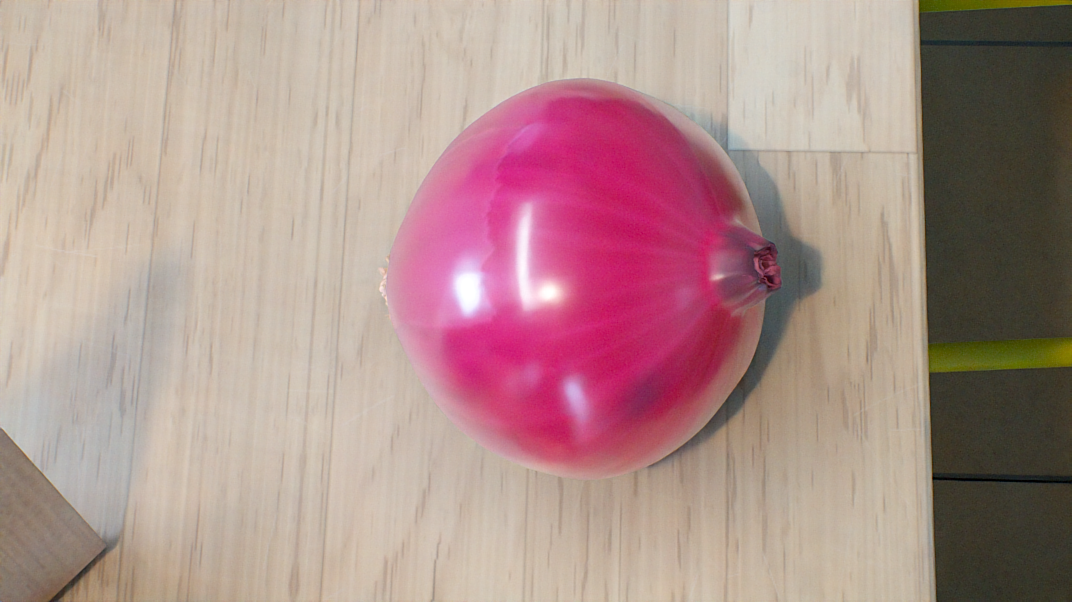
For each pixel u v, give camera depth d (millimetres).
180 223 494
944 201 1470
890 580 463
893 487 470
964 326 1441
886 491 469
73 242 493
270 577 466
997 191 1472
